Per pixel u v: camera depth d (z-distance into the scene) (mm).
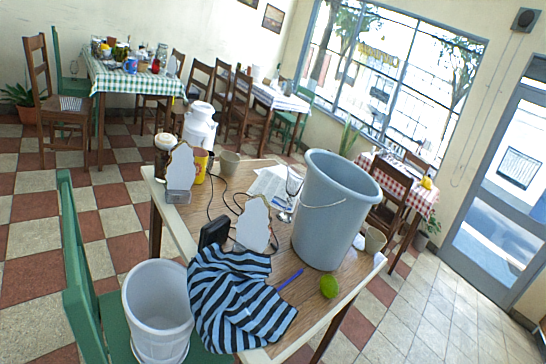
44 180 1683
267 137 4519
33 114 2151
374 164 2089
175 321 825
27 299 1024
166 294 805
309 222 806
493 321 2292
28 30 2041
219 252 741
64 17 2204
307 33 4406
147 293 766
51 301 1068
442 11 2807
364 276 901
